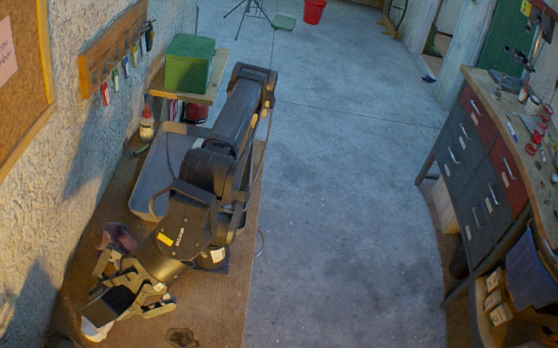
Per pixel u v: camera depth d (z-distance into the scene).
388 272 1.703
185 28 1.509
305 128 2.720
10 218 0.425
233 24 4.192
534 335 0.929
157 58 1.164
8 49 0.381
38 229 0.515
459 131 1.883
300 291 1.582
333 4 5.464
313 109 2.951
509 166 1.313
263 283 1.603
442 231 1.968
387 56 4.111
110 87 0.805
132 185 0.877
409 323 1.389
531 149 1.201
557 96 1.501
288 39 4.060
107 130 0.821
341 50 4.034
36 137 0.506
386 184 2.306
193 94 1.117
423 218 2.062
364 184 2.286
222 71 1.260
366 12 5.420
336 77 3.474
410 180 2.362
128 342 0.519
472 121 1.758
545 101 1.667
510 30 2.717
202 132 1.070
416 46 4.278
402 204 2.159
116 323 0.553
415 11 4.317
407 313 1.453
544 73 1.711
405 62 4.057
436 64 4.182
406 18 4.606
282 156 2.421
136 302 0.450
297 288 1.596
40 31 0.448
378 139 2.725
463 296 1.391
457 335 1.201
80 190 0.701
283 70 3.433
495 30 2.747
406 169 2.459
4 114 0.391
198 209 0.406
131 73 0.936
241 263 0.739
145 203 0.835
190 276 0.691
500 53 2.844
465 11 3.021
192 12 1.582
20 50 0.411
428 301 1.507
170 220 0.405
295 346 1.305
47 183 0.551
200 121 1.739
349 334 1.365
